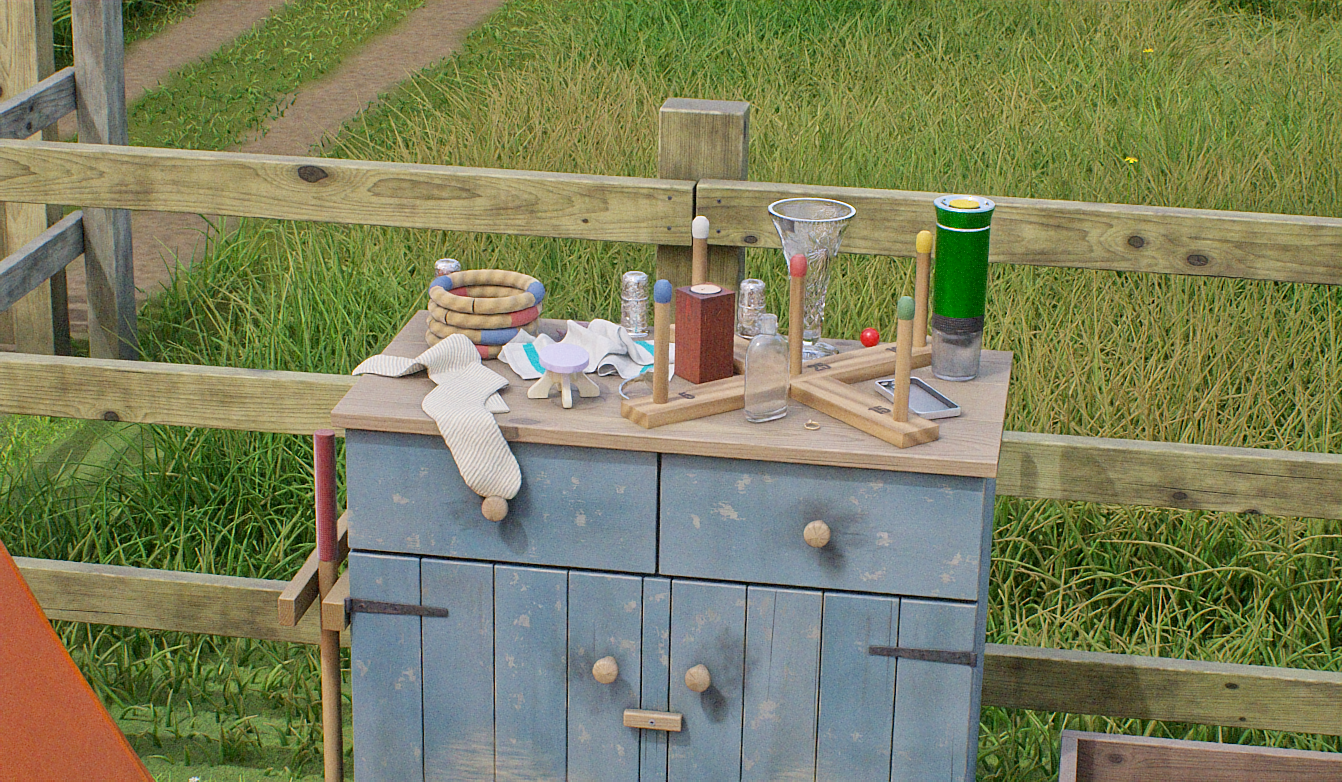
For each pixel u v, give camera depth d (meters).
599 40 9.294
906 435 3.153
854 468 3.167
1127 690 3.818
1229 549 4.934
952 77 8.710
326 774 3.509
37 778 3.263
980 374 3.426
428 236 6.210
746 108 3.701
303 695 4.564
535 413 3.246
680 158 3.699
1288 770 3.454
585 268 6.285
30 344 6.082
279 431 3.896
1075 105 8.276
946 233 3.330
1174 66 9.129
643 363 3.422
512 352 3.420
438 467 3.254
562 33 9.104
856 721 3.279
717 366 3.364
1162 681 3.804
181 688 4.577
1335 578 4.761
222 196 3.785
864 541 3.197
